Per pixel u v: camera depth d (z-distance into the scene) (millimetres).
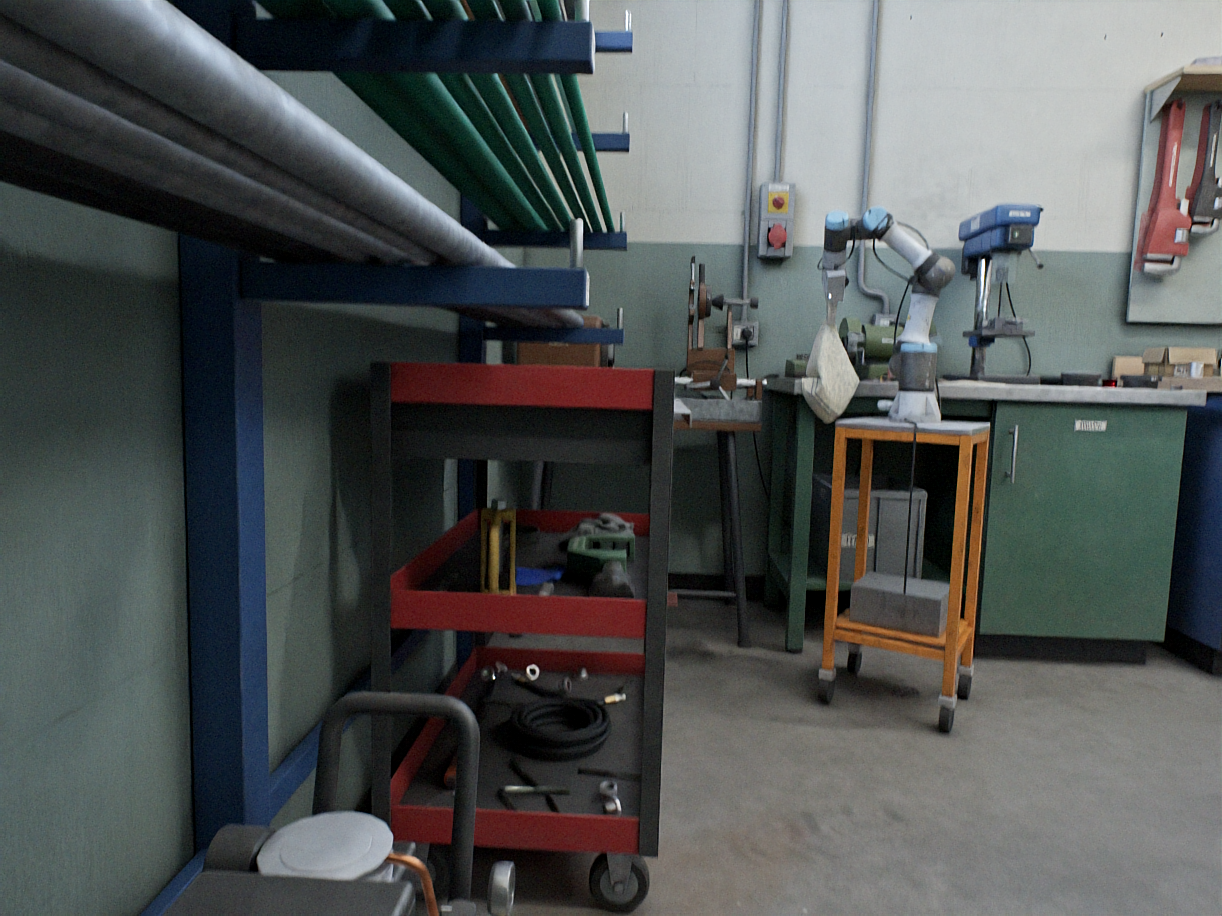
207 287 840
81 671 715
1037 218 2584
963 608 2654
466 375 1207
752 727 2036
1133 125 2921
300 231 671
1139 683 2406
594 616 1235
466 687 1893
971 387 2424
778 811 1649
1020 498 2480
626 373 1196
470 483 2121
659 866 1456
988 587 2512
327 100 1207
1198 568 2540
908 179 2977
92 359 716
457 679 1820
